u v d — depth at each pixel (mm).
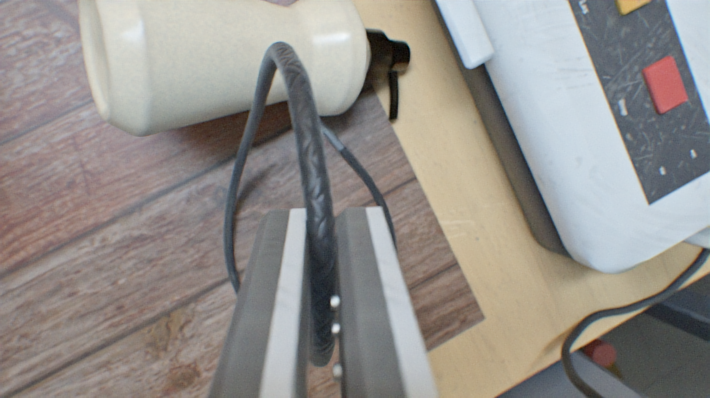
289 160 305
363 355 53
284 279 68
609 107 250
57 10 274
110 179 289
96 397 303
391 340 55
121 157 289
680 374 1451
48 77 278
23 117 278
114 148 287
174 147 293
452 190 325
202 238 302
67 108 281
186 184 296
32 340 293
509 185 331
